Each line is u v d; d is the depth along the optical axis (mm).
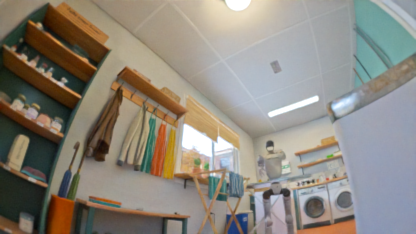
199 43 2307
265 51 2374
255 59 2518
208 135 2895
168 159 1951
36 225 636
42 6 863
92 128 1350
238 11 1871
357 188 537
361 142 596
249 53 2427
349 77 2633
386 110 525
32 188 731
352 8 1527
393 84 511
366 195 487
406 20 651
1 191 498
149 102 2067
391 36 1008
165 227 1544
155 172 1764
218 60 2568
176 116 2423
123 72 1667
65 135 904
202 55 2491
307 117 3910
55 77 1116
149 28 2076
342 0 1481
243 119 4039
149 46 2329
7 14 441
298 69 2623
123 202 1354
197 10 1877
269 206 1586
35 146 852
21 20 667
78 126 1238
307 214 2588
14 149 600
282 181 1998
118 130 1584
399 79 483
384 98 545
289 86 2991
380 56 1389
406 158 383
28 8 662
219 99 3405
